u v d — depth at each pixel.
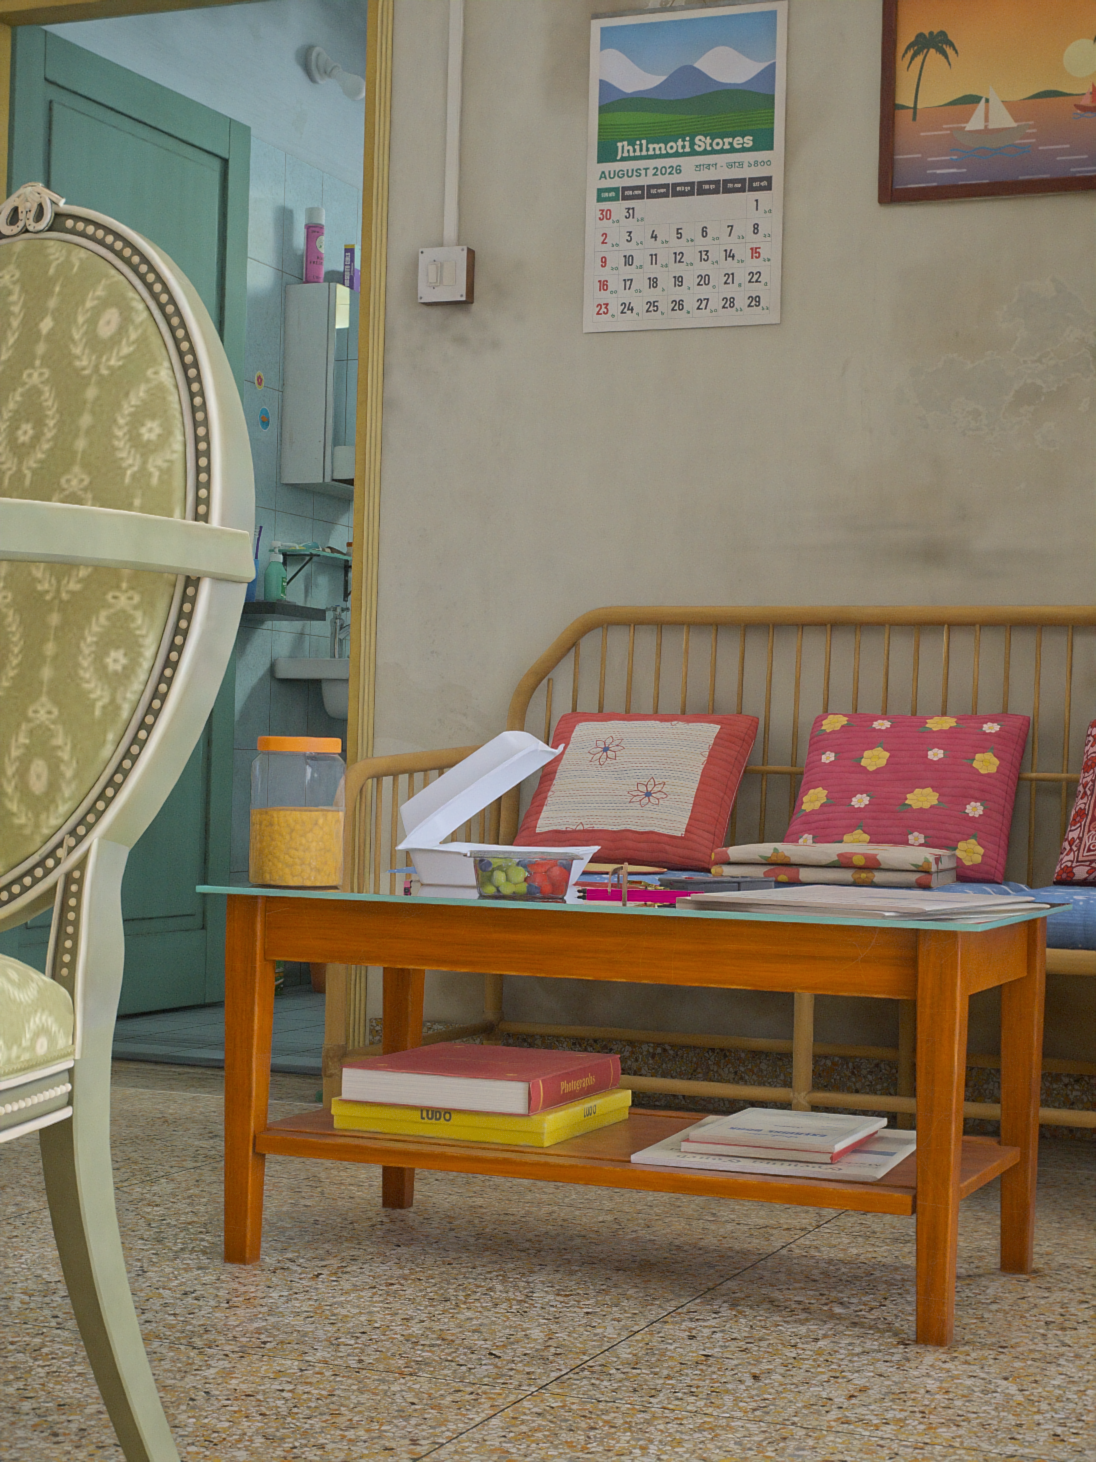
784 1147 2.651
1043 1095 3.949
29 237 1.903
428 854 2.904
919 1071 2.484
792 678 4.141
